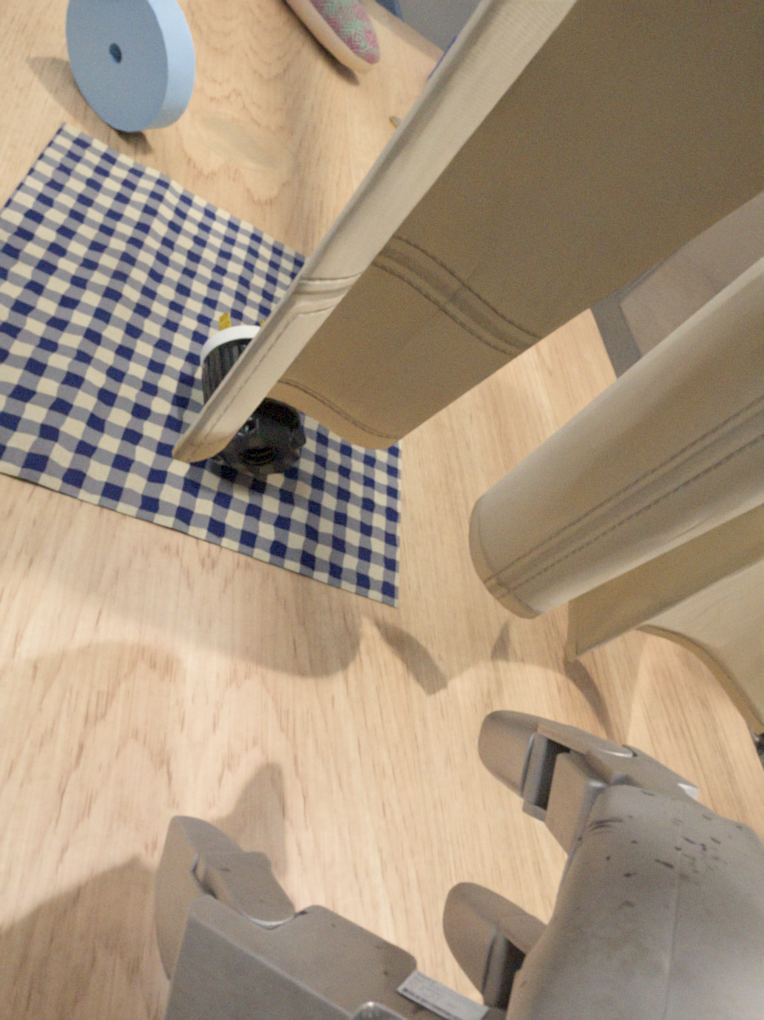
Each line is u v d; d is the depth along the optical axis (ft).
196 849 0.451
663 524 0.636
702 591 0.875
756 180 0.566
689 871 0.348
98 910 0.785
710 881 0.342
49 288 1.200
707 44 0.476
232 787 0.944
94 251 1.304
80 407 1.105
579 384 2.246
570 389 2.189
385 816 1.054
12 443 1.008
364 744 1.098
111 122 1.521
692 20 0.466
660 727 1.560
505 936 0.628
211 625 1.051
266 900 0.401
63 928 0.758
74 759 0.851
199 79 1.860
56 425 1.061
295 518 1.250
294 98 2.128
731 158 0.539
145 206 1.440
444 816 1.114
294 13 2.479
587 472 0.687
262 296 1.529
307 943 0.368
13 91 1.410
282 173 1.855
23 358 1.094
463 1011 0.337
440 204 0.557
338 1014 0.320
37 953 0.735
